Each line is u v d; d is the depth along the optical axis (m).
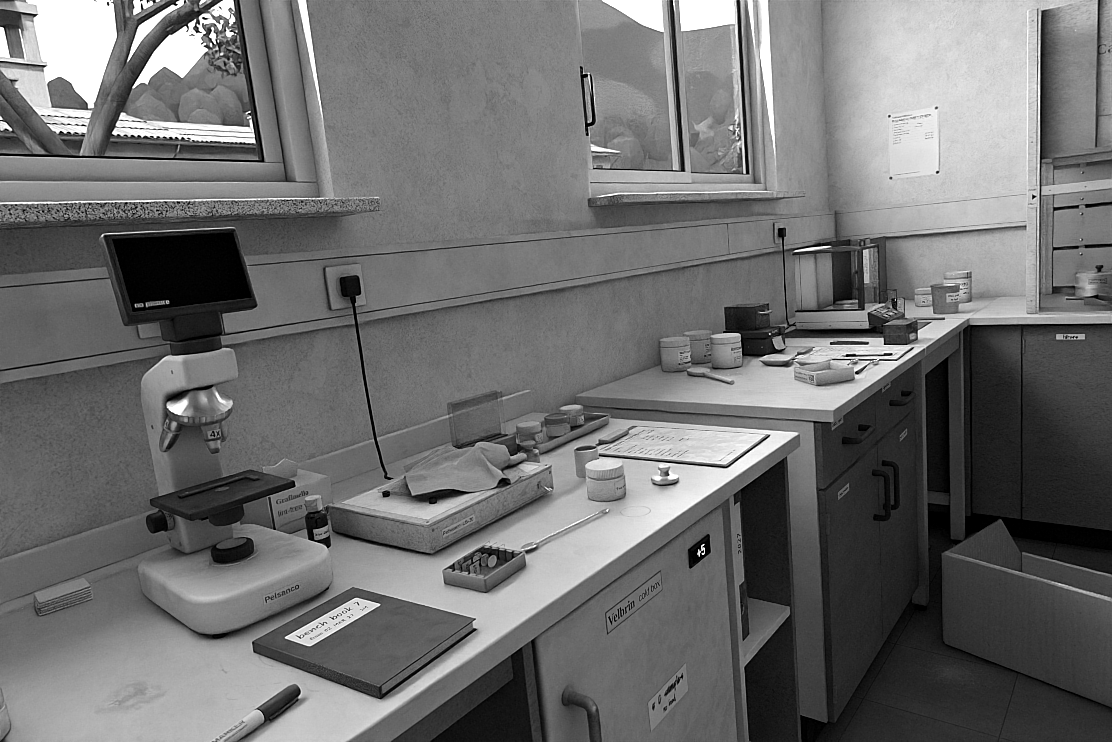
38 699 0.811
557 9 2.081
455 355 1.812
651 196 2.262
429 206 1.736
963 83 3.358
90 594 1.059
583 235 2.127
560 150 2.108
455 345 1.812
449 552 1.102
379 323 1.633
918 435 2.434
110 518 1.221
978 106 3.340
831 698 1.851
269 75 1.501
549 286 2.014
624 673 1.103
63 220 1.055
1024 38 3.192
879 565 2.127
